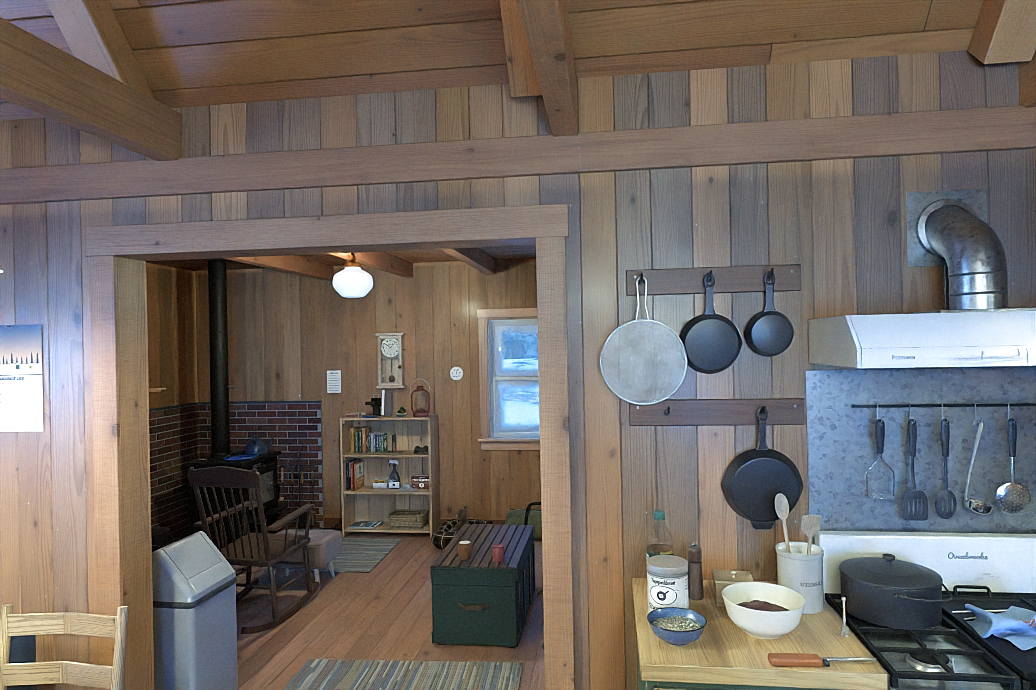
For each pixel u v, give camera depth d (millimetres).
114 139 2290
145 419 2755
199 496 4177
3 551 2681
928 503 2219
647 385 2346
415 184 2457
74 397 2639
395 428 6331
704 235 2321
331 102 2500
